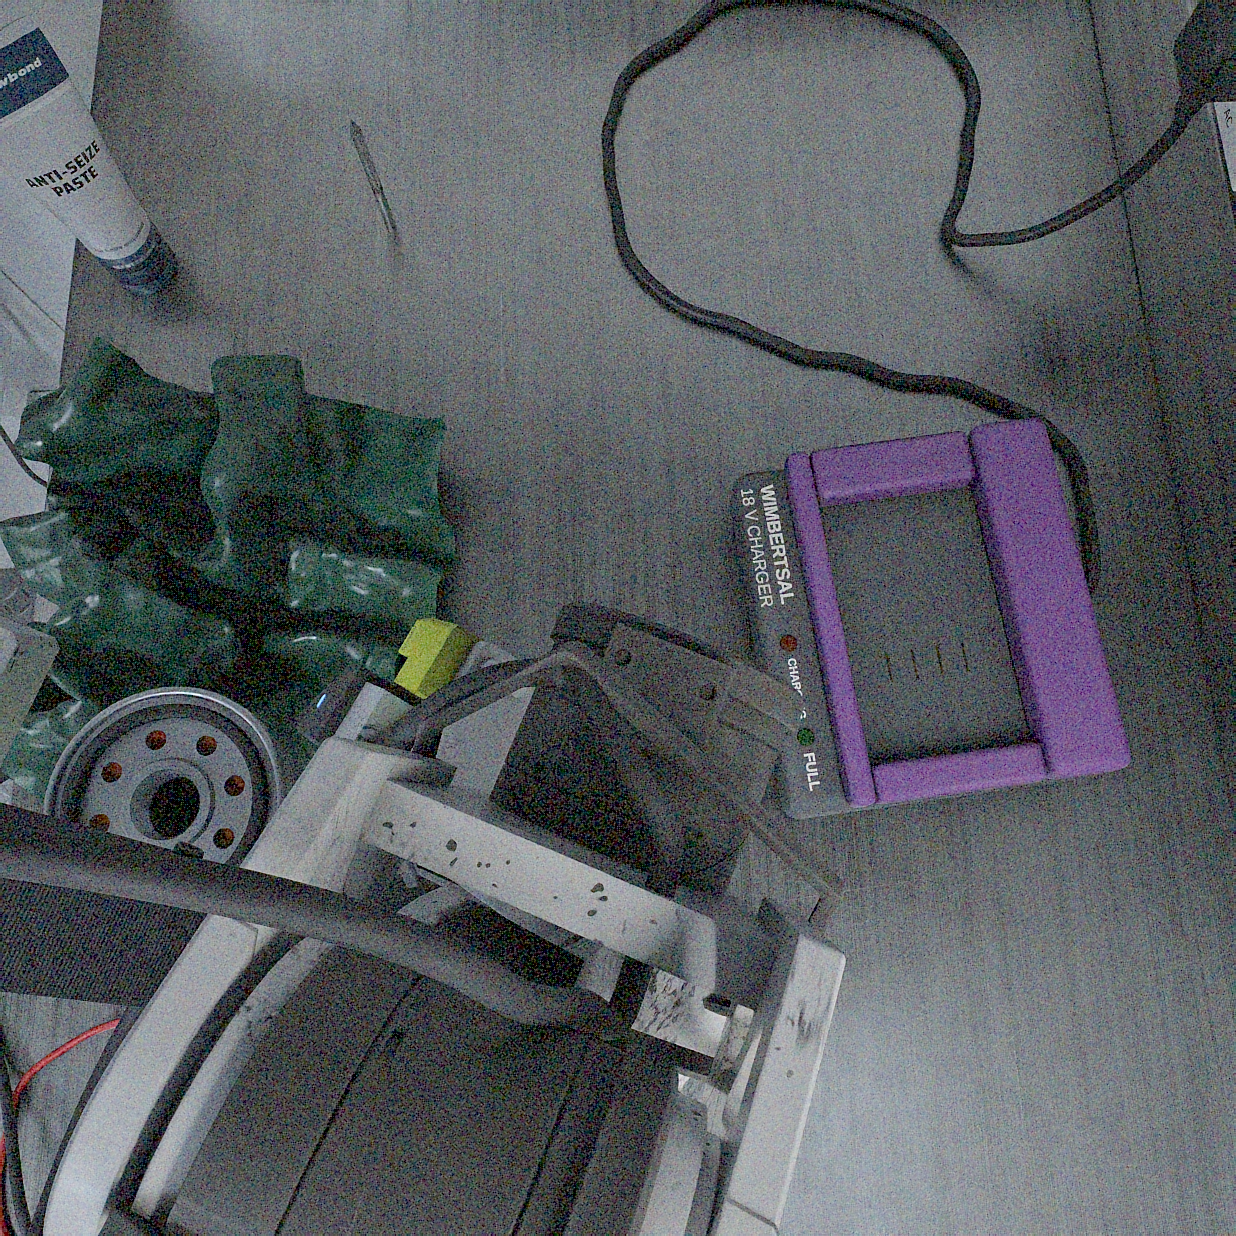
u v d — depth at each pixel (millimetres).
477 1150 122
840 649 485
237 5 653
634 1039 173
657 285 590
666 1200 124
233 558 485
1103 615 544
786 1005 140
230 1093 122
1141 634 541
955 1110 485
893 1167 480
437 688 293
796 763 488
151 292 601
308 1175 118
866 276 596
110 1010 504
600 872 164
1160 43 558
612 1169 122
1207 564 531
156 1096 124
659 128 624
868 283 595
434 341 591
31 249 968
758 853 517
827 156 617
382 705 303
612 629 210
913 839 517
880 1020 496
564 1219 119
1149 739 527
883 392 578
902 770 470
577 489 567
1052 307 589
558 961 206
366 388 585
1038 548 489
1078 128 618
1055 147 615
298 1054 126
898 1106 486
